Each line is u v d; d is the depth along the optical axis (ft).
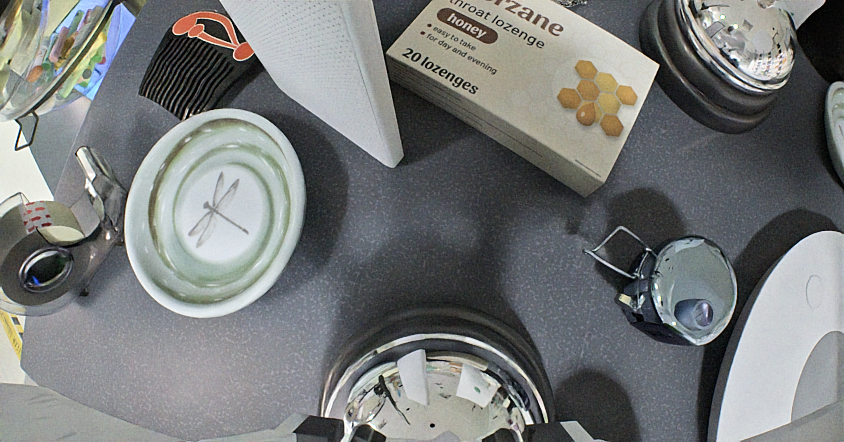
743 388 0.430
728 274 0.418
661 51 0.577
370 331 0.491
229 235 0.556
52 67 1.581
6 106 4.859
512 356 0.440
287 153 0.528
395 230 0.574
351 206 0.586
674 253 0.434
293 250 0.501
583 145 0.510
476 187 0.583
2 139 4.667
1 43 0.908
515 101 0.530
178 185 0.576
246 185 0.573
